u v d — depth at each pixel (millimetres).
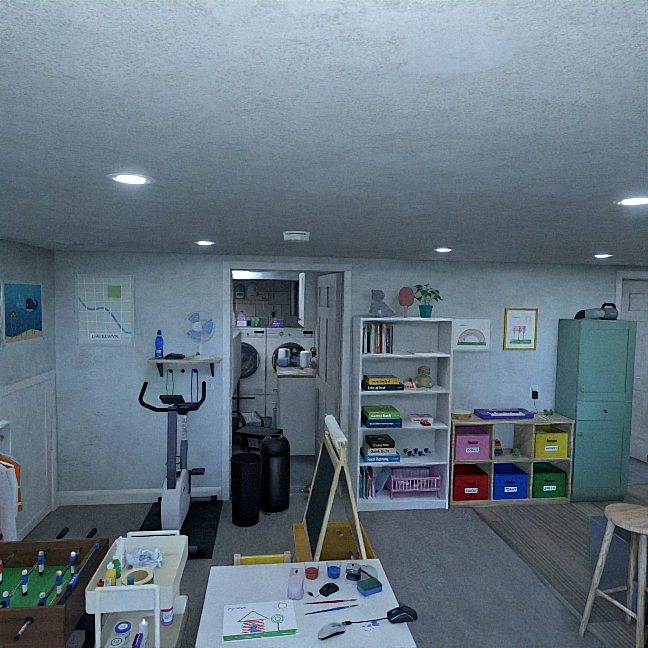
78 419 4024
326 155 1152
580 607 2814
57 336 3964
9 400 3258
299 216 2047
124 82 771
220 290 4094
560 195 1549
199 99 833
